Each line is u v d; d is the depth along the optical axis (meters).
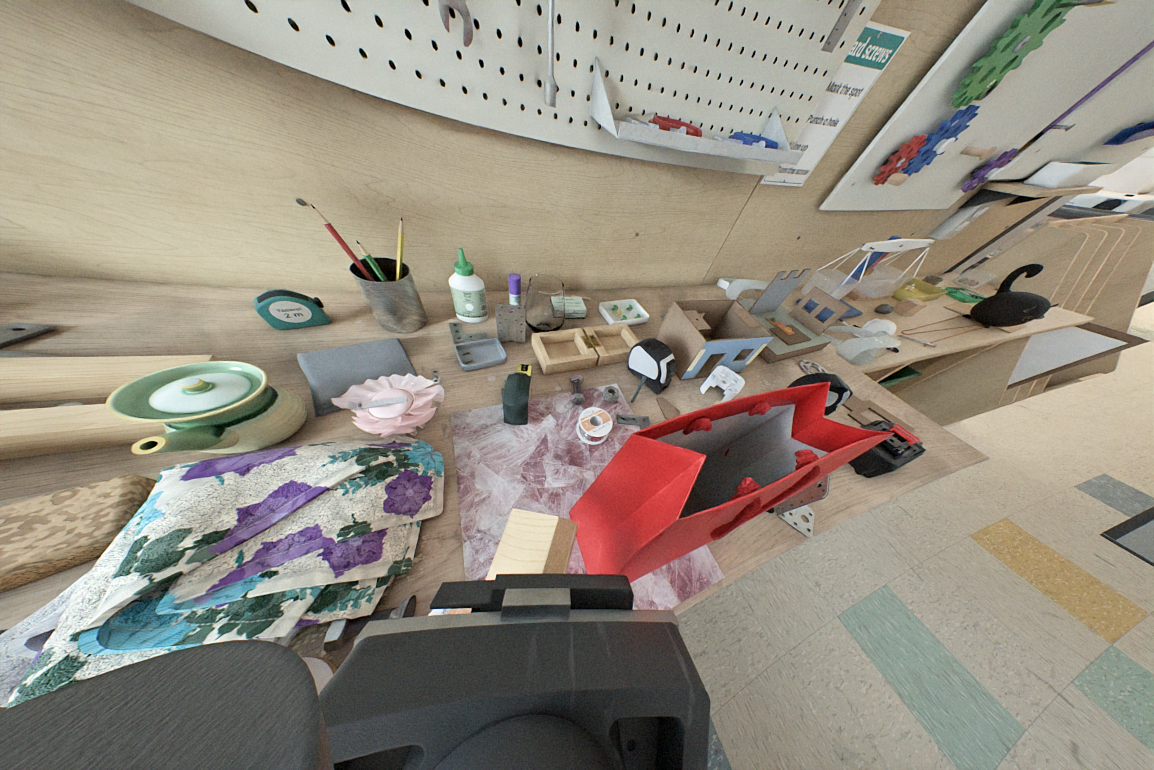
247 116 0.394
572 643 0.087
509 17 0.379
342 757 0.070
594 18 0.404
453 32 0.373
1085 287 1.482
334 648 0.259
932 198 0.972
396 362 0.465
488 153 0.477
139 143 0.396
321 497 0.283
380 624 0.089
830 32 0.489
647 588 0.335
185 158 0.408
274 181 0.434
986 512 1.534
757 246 0.870
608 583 0.106
